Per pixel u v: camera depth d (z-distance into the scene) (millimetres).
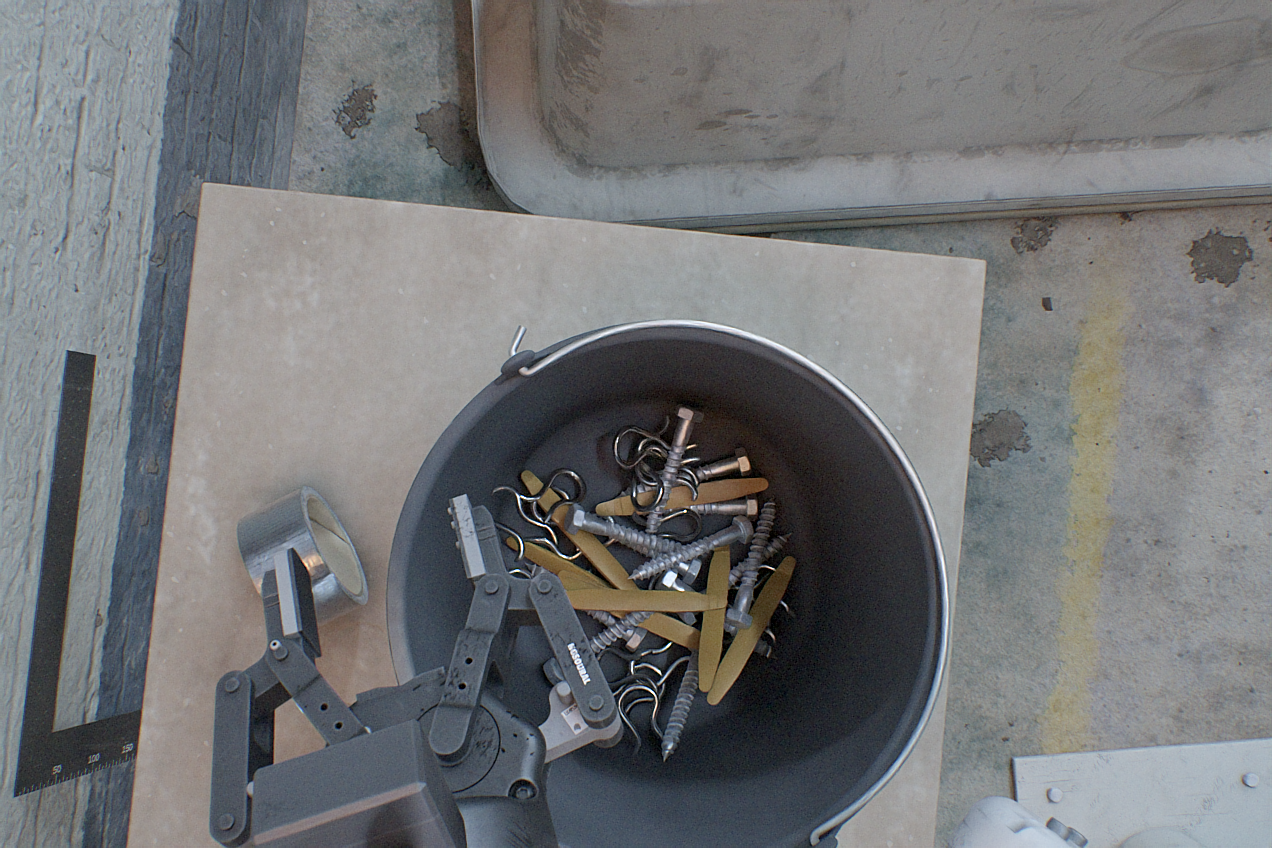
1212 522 1634
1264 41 1311
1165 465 1637
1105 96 1431
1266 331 1643
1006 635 1631
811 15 1198
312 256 899
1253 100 1467
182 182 1290
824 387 627
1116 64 1347
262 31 1492
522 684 832
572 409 824
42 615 1066
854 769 639
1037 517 1636
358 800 274
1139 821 1609
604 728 392
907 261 896
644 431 856
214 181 1382
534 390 675
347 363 896
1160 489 1636
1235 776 1610
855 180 1587
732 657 833
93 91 1070
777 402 738
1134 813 1609
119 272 1159
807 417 717
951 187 1587
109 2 1083
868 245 1650
